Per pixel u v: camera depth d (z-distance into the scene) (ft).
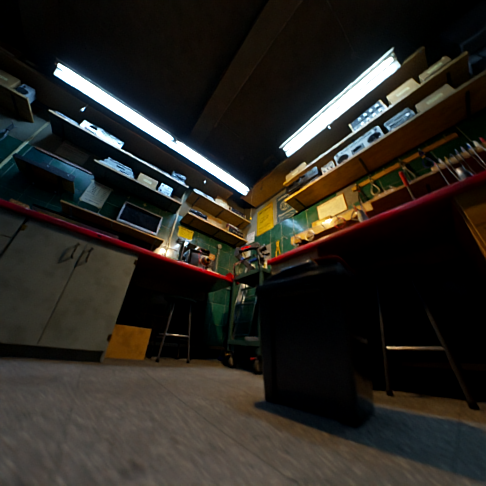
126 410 1.431
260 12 4.900
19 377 1.814
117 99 5.723
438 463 0.919
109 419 1.237
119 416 1.307
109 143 6.154
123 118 6.723
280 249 7.564
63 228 3.640
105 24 5.559
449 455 0.990
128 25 5.590
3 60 4.719
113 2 5.115
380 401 2.152
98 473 0.729
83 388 1.807
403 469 0.880
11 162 4.859
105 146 6.251
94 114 6.147
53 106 5.897
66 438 0.938
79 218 5.623
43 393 1.507
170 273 5.798
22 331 2.790
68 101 5.760
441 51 4.795
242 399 2.065
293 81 6.821
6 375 1.803
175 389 2.229
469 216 2.180
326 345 1.834
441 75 3.886
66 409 1.284
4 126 4.974
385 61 4.504
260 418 1.542
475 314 2.887
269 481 0.791
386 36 5.422
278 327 2.327
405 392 2.614
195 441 1.092
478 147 2.999
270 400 2.007
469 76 3.817
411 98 4.377
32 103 5.659
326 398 1.661
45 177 5.098
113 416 1.293
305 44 5.832
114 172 6.127
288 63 6.338
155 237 6.486
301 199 6.799
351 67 6.250
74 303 3.377
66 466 0.737
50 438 0.913
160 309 6.372
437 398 2.262
